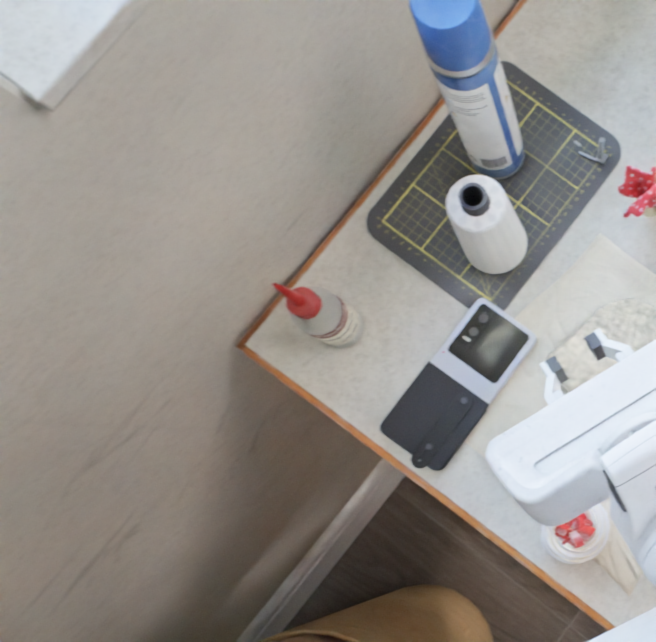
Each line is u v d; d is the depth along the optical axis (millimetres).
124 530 745
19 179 426
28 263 465
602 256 697
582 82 723
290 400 866
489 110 590
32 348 509
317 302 601
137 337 587
